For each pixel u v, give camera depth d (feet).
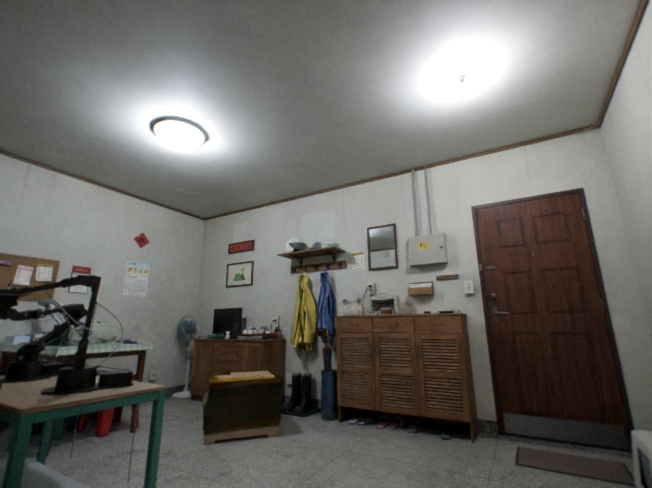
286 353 13.272
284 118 9.158
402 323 9.971
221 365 13.110
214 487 6.231
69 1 5.841
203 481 6.476
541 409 8.835
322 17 6.169
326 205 13.788
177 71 7.454
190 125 9.322
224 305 15.567
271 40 6.659
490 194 10.615
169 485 6.319
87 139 10.130
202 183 13.280
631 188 7.833
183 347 15.560
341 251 12.661
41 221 11.449
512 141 10.363
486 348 9.779
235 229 16.262
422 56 7.074
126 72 7.475
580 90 8.124
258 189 13.889
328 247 12.140
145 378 13.845
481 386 9.644
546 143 10.104
